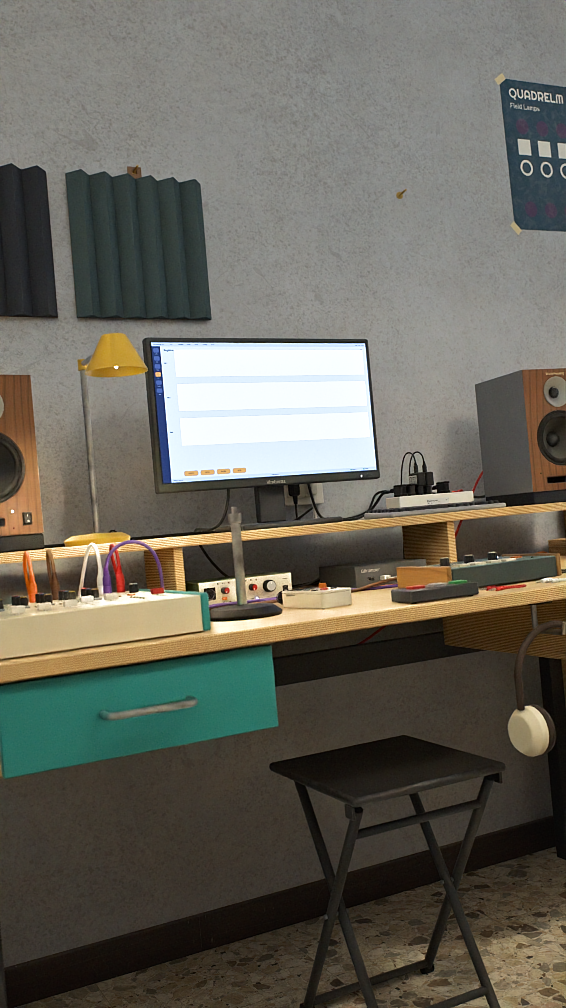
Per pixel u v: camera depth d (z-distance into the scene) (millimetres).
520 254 2548
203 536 1754
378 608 1492
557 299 2596
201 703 1335
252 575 1852
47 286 1953
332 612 1493
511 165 2550
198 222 2104
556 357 2584
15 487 1625
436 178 2440
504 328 2511
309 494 2208
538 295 2568
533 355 2549
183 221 2118
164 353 1864
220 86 2185
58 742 1245
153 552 1597
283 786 2161
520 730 1566
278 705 2166
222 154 2178
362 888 2222
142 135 2096
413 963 1841
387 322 2351
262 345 1959
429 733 2340
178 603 1349
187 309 2103
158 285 2059
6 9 1979
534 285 2563
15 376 1636
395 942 2006
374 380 2325
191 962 1997
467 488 2430
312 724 2201
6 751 1216
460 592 1545
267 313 2207
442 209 2443
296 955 1986
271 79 2244
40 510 1645
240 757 2119
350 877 2210
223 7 2199
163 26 2131
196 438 1884
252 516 2163
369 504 2300
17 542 1620
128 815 2001
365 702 2266
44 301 1953
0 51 1969
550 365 2573
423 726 2334
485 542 2446
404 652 2197
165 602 1340
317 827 1710
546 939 1959
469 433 2442
